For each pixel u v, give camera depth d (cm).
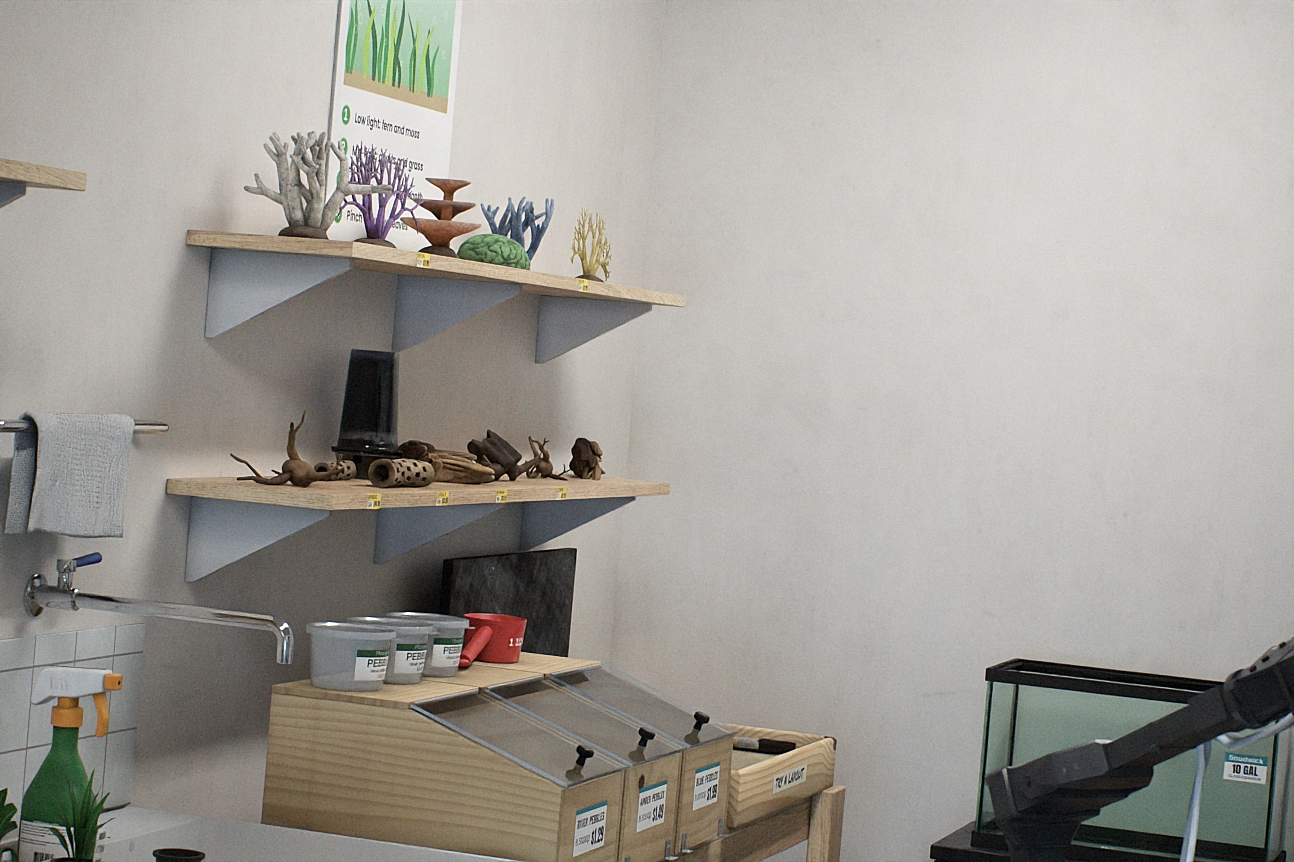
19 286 348.3
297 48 413.7
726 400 560.0
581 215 494.0
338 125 427.3
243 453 408.6
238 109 398.1
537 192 508.0
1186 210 532.6
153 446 383.5
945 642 546.0
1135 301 535.4
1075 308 538.8
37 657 358.7
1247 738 220.7
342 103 427.9
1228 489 529.7
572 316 511.5
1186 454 532.2
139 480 380.6
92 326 365.6
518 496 444.2
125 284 372.6
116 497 360.8
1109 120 537.2
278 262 390.8
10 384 348.3
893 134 550.0
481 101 480.2
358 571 449.6
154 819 375.3
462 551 489.4
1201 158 531.8
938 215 547.2
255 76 402.1
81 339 363.3
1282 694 215.4
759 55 558.5
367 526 451.3
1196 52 532.2
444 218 437.2
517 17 492.1
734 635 559.1
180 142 383.3
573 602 544.0
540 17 502.1
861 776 550.9
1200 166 531.8
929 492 547.2
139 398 378.7
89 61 359.3
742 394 559.0
